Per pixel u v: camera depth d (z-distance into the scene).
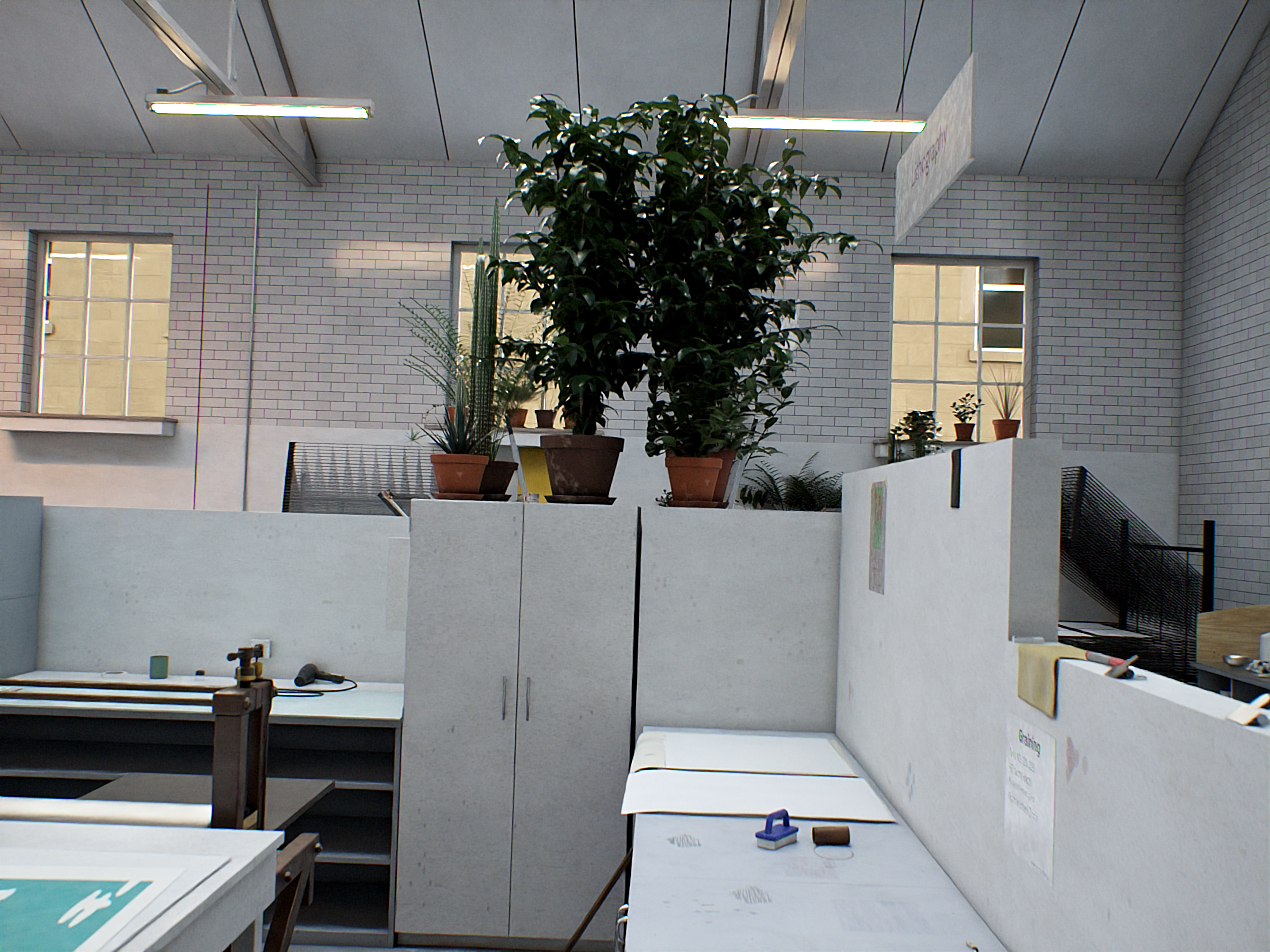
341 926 4.778
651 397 5.144
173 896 2.138
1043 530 2.434
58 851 2.385
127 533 5.688
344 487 10.660
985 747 2.567
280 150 9.764
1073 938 2.000
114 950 1.882
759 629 4.717
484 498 5.119
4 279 10.784
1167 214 10.587
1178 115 9.962
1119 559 8.767
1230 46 9.347
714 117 5.158
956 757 2.810
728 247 5.085
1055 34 9.313
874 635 3.921
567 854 4.705
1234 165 9.652
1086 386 10.554
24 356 10.780
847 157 10.510
